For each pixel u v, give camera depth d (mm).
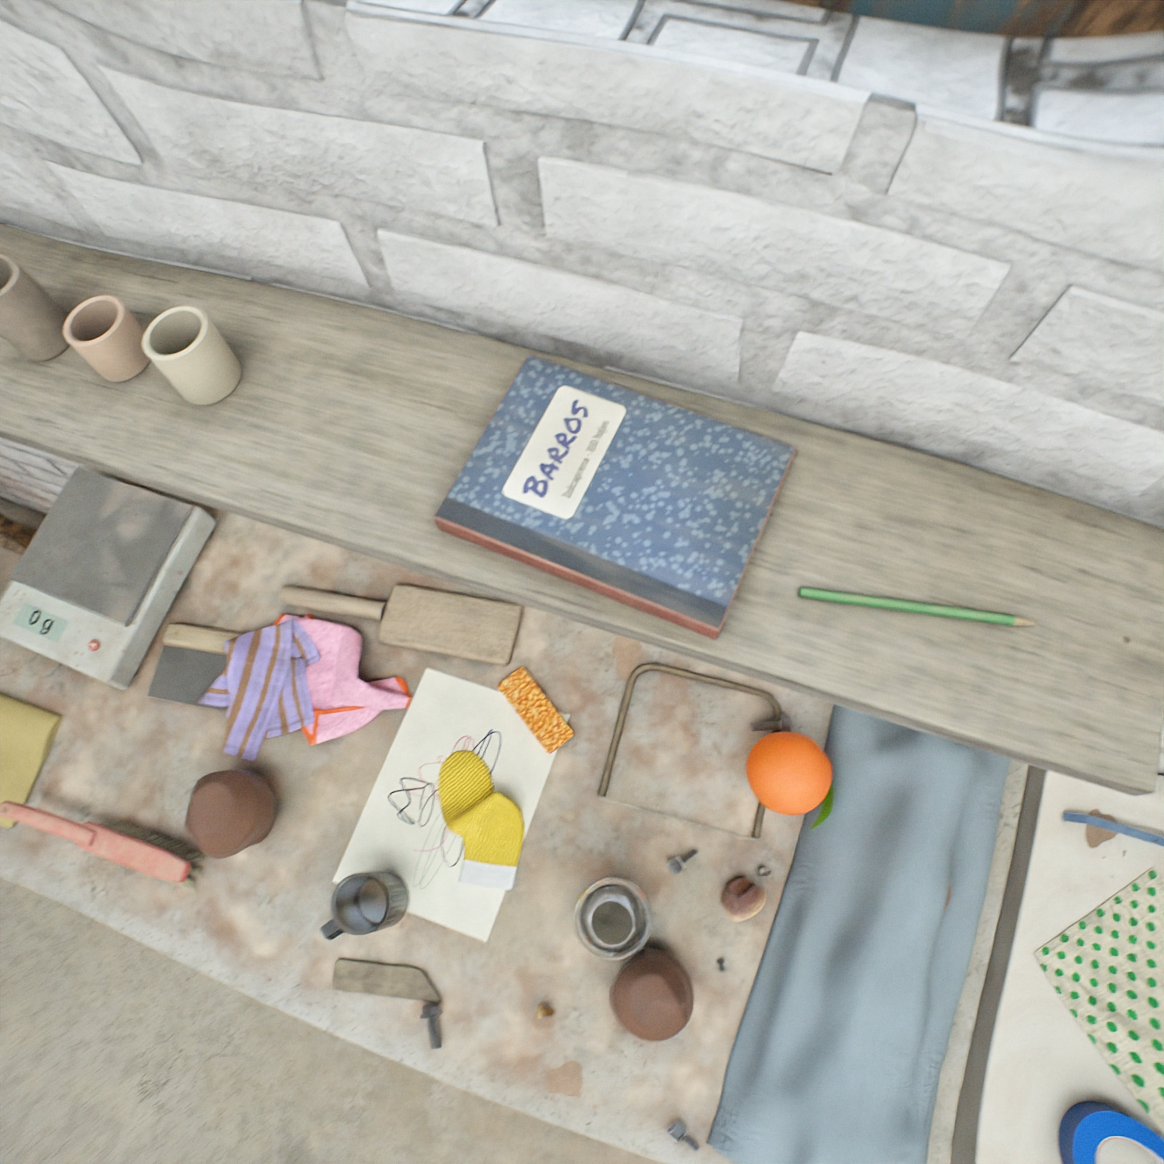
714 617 484
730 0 361
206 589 1091
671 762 982
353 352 593
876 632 498
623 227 450
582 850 946
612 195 431
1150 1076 857
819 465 544
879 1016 774
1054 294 389
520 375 556
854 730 942
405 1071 1529
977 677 485
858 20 353
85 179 568
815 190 385
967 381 471
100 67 462
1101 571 508
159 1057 1544
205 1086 1522
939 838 825
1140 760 461
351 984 891
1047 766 475
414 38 370
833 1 352
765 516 508
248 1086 1520
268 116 449
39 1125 1518
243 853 956
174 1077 1529
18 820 904
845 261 419
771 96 342
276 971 903
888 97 332
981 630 496
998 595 504
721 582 492
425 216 502
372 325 602
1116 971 894
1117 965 896
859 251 409
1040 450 504
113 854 899
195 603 1084
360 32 376
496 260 515
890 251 401
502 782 979
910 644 494
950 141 329
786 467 521
